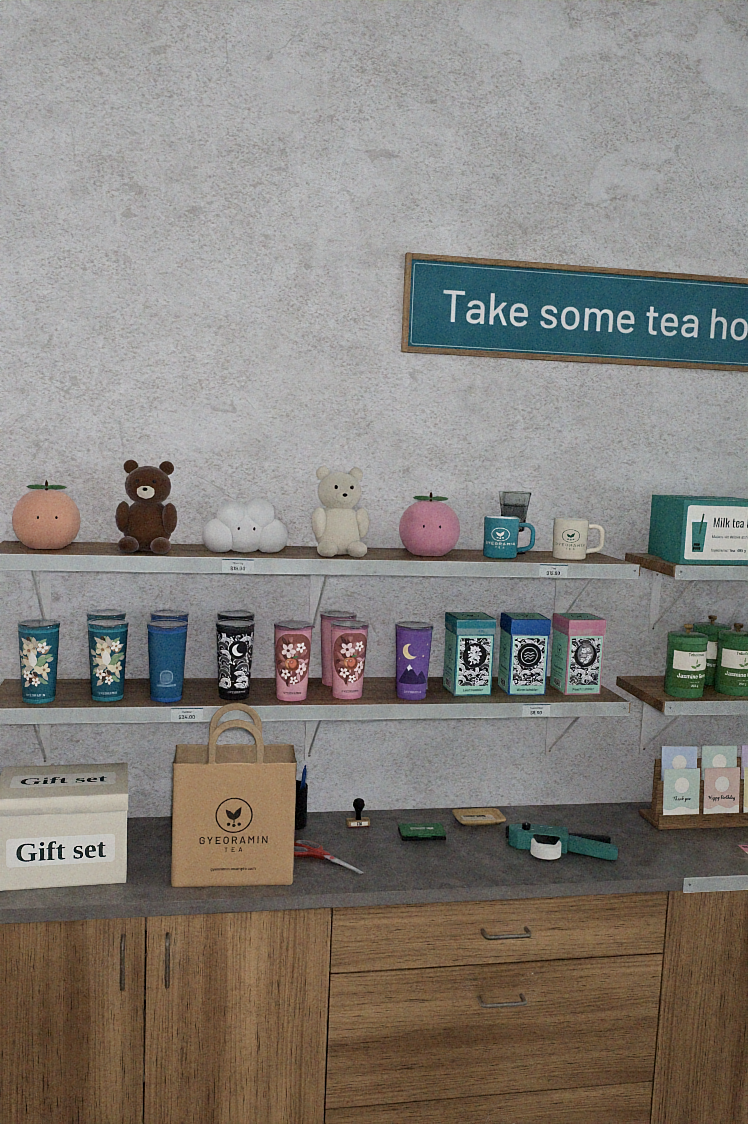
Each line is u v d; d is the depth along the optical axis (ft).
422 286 7.876
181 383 7.659
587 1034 7.422
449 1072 7.252
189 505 7.787
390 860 7.400
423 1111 7.253
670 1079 7.604
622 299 8.191
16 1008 6.605
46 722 6.948
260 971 6.886
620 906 7.337
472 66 7.759
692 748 8.314
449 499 8.165
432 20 7.659
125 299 7.507
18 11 7.126
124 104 7.333
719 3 8.054
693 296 8.300
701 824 8.268
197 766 6.742
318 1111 7.100
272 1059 6.985
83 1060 6.735
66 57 7.222
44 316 7.417
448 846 7.697
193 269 7.569
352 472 7.527
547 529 8.353
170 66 7.358
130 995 6.737
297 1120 7.079
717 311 8.355
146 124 7.378
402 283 7.872
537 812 8.478
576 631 7.849
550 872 7.307
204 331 7.641
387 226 7.794
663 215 8.193
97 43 7.248
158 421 7.663
